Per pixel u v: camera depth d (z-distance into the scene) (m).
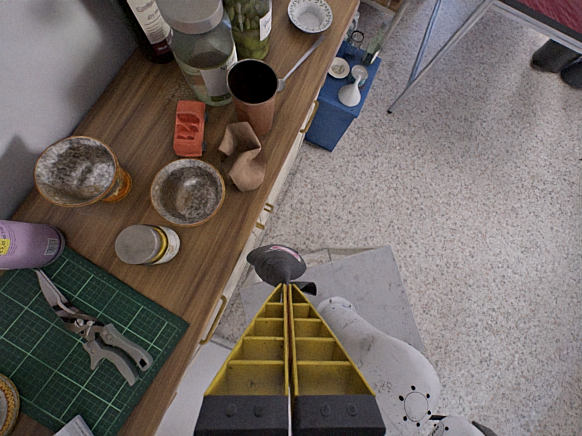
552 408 1.293
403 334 0.580
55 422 0.322
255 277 0.775
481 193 1.488
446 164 1.493
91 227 0.376
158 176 0.334
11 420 0.313
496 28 1.774
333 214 1.333
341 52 1.061
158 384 0.349
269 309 0.159
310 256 1.137
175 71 0.444
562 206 1.552
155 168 0.406
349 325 0.413
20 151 0.344
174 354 0.359
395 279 0.604
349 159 1.410
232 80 0.356
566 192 1.578
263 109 0.355
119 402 0.336
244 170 0.383
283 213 1.296
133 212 0.388
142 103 0.424
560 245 1.494
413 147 1.484
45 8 0.302
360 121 1.468
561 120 1.690
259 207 0.418
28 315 0.340
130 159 0.403
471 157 1.529
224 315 1.162
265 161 0.429
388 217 1.374
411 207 1.405
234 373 0.115
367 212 1.362
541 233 1.492
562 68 1.689
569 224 1.533
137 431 0.335
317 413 0.094
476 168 1.518
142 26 0.363
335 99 1.011
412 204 1.410
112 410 0.333
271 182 0.429
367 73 1.012
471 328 1.316
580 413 1.309
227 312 1.166
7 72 0.294
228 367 0.113
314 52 0.494
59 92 0.359
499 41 1.753
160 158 0.410
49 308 0.345
